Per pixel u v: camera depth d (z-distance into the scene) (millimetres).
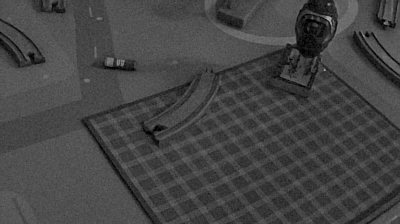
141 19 966
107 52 888
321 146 700
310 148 698
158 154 701
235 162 685
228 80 823
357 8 995
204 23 956
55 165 691
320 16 745
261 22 958
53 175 677
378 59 847
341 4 1007
